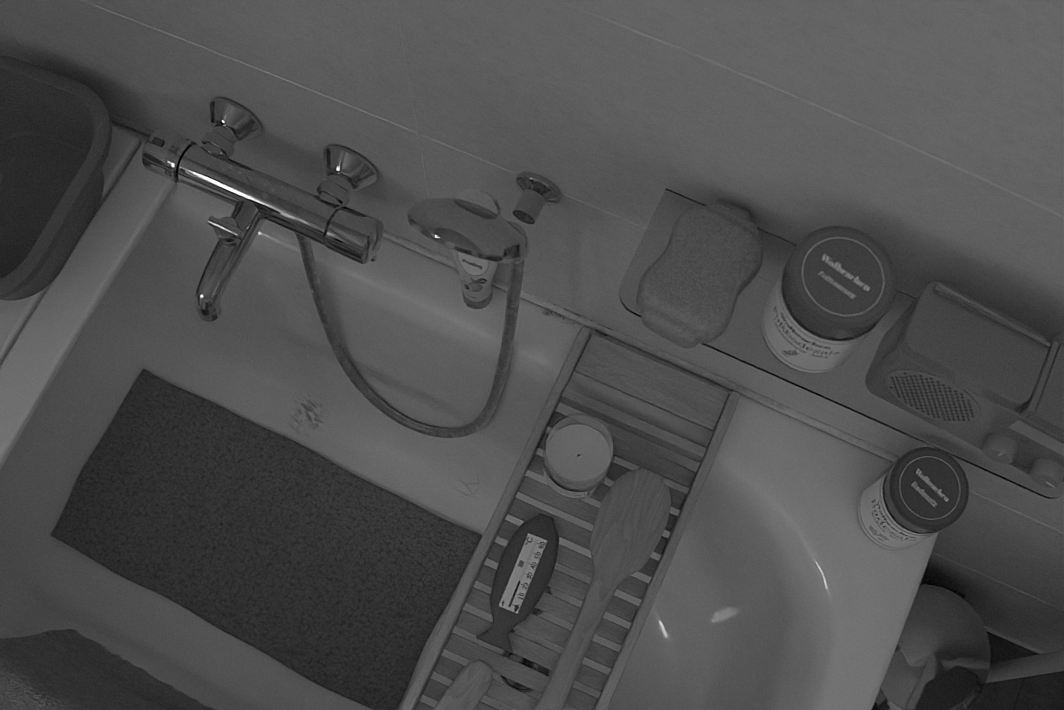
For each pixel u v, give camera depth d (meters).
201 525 1.698
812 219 0.932
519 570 1.247
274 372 1.742
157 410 1.753
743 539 1.395
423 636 1.651
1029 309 0.896
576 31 0.839
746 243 0.922
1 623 1.420
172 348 1.778
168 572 1.675
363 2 0.932
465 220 0.865
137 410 1.753
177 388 1.765
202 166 1.225
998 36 0.640
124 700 1.363
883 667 1.248
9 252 1.367
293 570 1.678
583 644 1.214
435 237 0.856
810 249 0.849
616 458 1.462
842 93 0.762
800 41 0.733
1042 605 1.588
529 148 1.043
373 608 1.662
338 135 1.204
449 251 1.371
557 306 1.371
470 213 0.873
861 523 1.288
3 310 1.347
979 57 0.664
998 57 0.656
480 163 1.116
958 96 0.707
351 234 1.199
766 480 1.315
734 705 1.450
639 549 1.237
